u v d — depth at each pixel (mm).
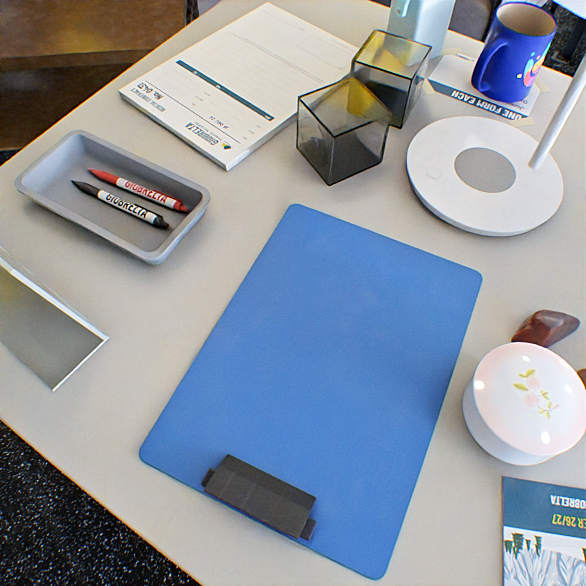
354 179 635
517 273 566
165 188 606
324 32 781
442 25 729
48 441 455
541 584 401
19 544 1062
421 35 719
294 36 773
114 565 1049
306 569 407
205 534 419
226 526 423
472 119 675
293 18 799
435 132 659
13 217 591
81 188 602
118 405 475
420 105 713
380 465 450
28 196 572
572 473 452
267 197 616
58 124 676
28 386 482
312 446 457
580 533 422
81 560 1051
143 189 599
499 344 519
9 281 544
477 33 1483
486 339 522
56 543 1067
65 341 509
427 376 496
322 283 549
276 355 504
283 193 620
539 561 410
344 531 420
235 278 554
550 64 2012
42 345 505
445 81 743
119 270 555
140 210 582
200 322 524
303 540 416
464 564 411
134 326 520
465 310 536
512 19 700
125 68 1668
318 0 851
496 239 591
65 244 572
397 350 510
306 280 551
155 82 708
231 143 646
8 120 1526
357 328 522
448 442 465
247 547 415
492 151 644
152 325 521
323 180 632
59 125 675
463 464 455
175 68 725
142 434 462
